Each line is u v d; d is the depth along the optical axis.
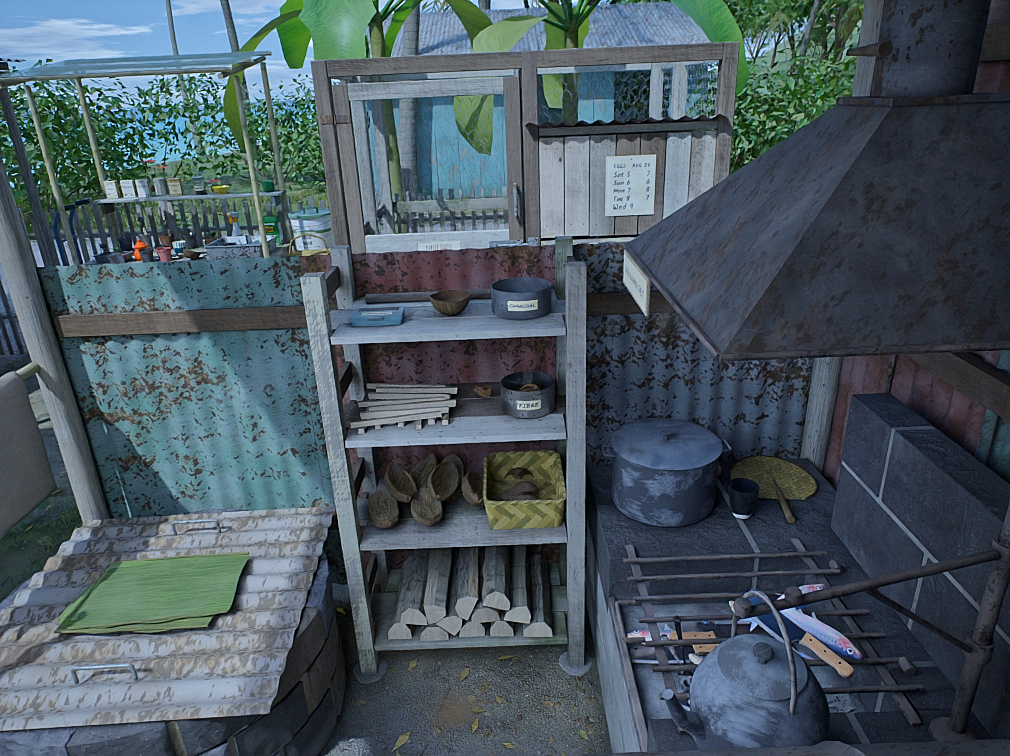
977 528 1.360
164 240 4.871
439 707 2.174
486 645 2.266
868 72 1.922
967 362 1.574
